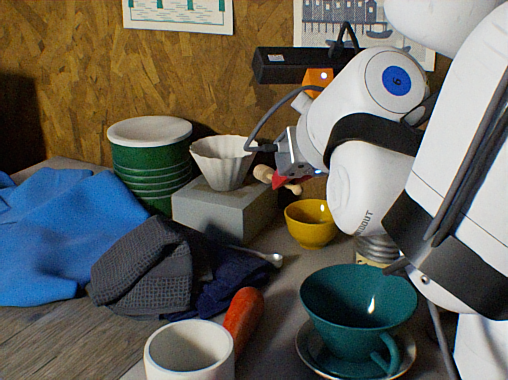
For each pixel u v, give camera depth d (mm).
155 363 605
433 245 367
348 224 498
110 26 1117
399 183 486
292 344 735
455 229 366
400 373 656
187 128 1023
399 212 400
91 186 997
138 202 994
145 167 987
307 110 605
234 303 744
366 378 658
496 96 316
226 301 793
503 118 316
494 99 317
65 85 1225
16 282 811
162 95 1114
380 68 511
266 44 975
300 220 970
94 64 1168
